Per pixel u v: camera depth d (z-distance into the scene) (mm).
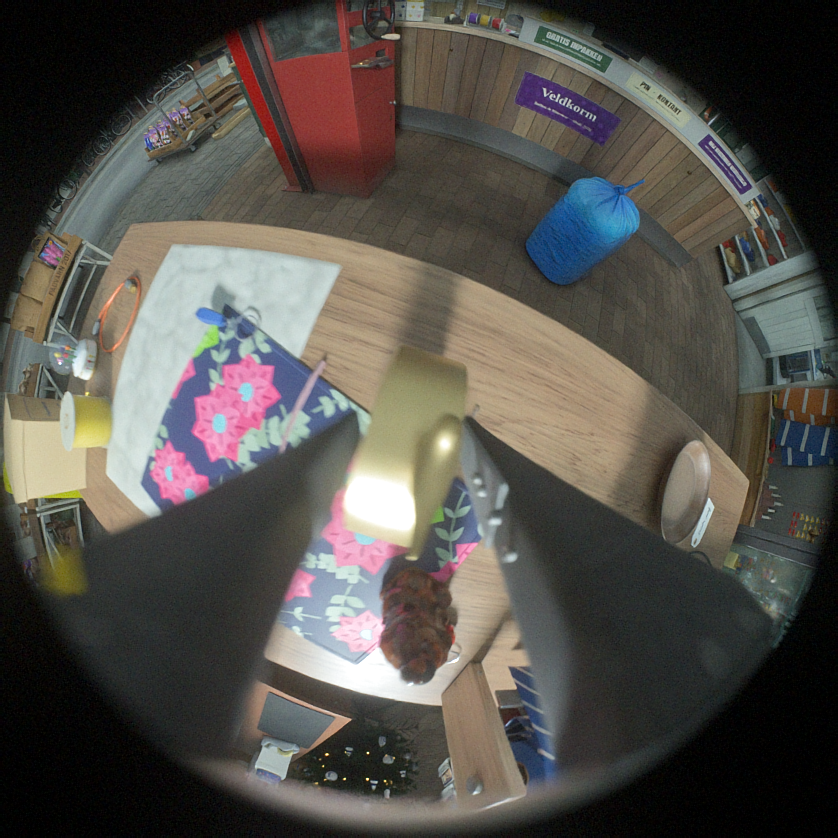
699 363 1250
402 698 209
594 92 424
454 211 1163
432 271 224
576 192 688
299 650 205
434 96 826
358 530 111
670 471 209
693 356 1246
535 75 480
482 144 1158
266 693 393
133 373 201
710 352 1268
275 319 215
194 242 211
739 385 1304
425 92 804
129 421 200
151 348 204
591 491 227
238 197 1098
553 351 228
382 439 93
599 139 714
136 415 201
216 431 207
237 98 1068
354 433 92
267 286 215
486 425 223
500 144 1091
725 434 1263
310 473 51
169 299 207
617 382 232
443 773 340
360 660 207
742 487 252
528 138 958
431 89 772
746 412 1158
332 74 363
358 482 94
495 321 226
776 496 634
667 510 229
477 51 425
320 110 549
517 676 186
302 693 435
